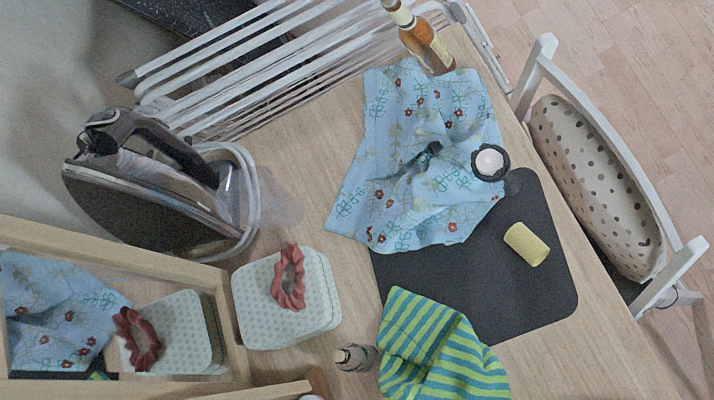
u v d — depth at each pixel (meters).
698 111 2.035
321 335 1.134
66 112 1.192
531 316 1.132
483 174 1.051
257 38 1.249
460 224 1.176
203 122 1.204
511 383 1.107
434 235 1.147
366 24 1.252
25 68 1.155
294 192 1.205
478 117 1.221
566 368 1.112
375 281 1.158
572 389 1.102
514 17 2.135
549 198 1.192
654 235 1.228
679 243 1.157
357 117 1.242
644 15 2.128
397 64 1.262
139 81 1.243
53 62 1.237
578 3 2.145
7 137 1.027
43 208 1.016
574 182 1.261
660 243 1.237
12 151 1.021
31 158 1.050
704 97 2.047
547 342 1.124
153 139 1.101
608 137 1.226
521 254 1.135
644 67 2.079
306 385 1.085
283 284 1.099
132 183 0.994
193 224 1.085
